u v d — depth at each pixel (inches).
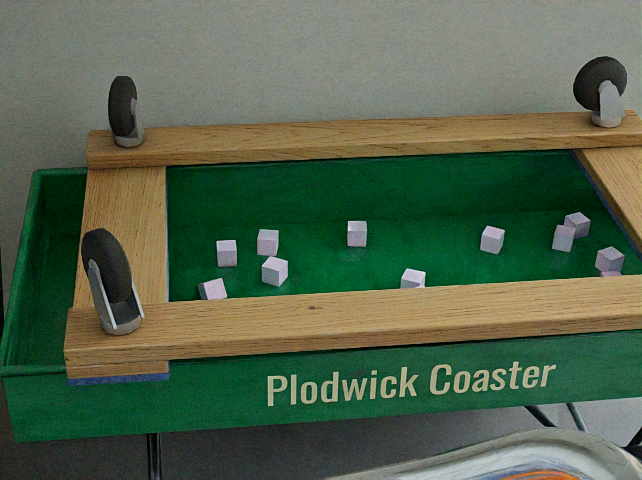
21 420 43.64
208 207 57.25
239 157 54.27
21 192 59.53
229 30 55.79
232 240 55.22
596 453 14.68
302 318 42.42
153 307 42.78
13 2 53.43
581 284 44.83
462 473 16.11
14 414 43.41
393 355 44.29
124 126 51.54
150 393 43.72
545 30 58.16
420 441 59.94
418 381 45.29
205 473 57.49
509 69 59.22
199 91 57.52
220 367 43.43
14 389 42.68
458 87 59.43
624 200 52.33
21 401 43.08
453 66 58.67
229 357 43.08
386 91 58.99
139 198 51.36
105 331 41.42
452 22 57.19
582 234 57.97
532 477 15.48
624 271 55.46
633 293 44.38
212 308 42.82
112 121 51.29
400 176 57.74
